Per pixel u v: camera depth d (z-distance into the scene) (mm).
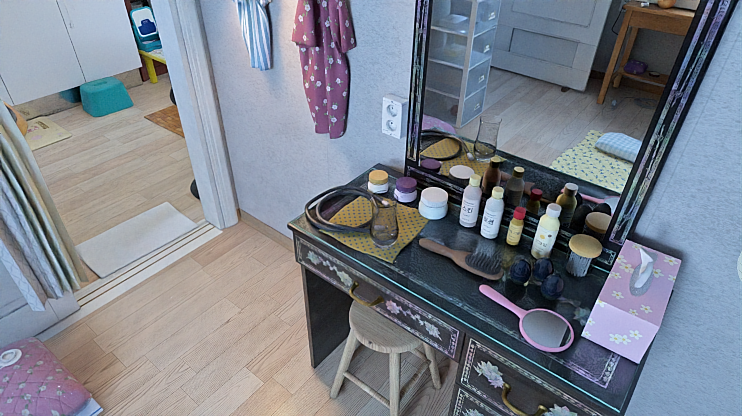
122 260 2229
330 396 1698
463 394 1216
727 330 1150
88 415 1603
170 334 1908
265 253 2290
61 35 3220
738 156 967
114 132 3224
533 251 1246
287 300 2056
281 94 1807
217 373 1770
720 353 1188
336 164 1796
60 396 1532
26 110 3290
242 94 1969
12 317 1789
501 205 1246
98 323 1948
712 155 996
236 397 1695
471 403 1213
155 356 1826
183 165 2905
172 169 2868
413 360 1824
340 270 1310
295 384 1738
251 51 1710
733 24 875
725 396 1234
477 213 1324
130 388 1718
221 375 1764
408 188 1407
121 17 3476
